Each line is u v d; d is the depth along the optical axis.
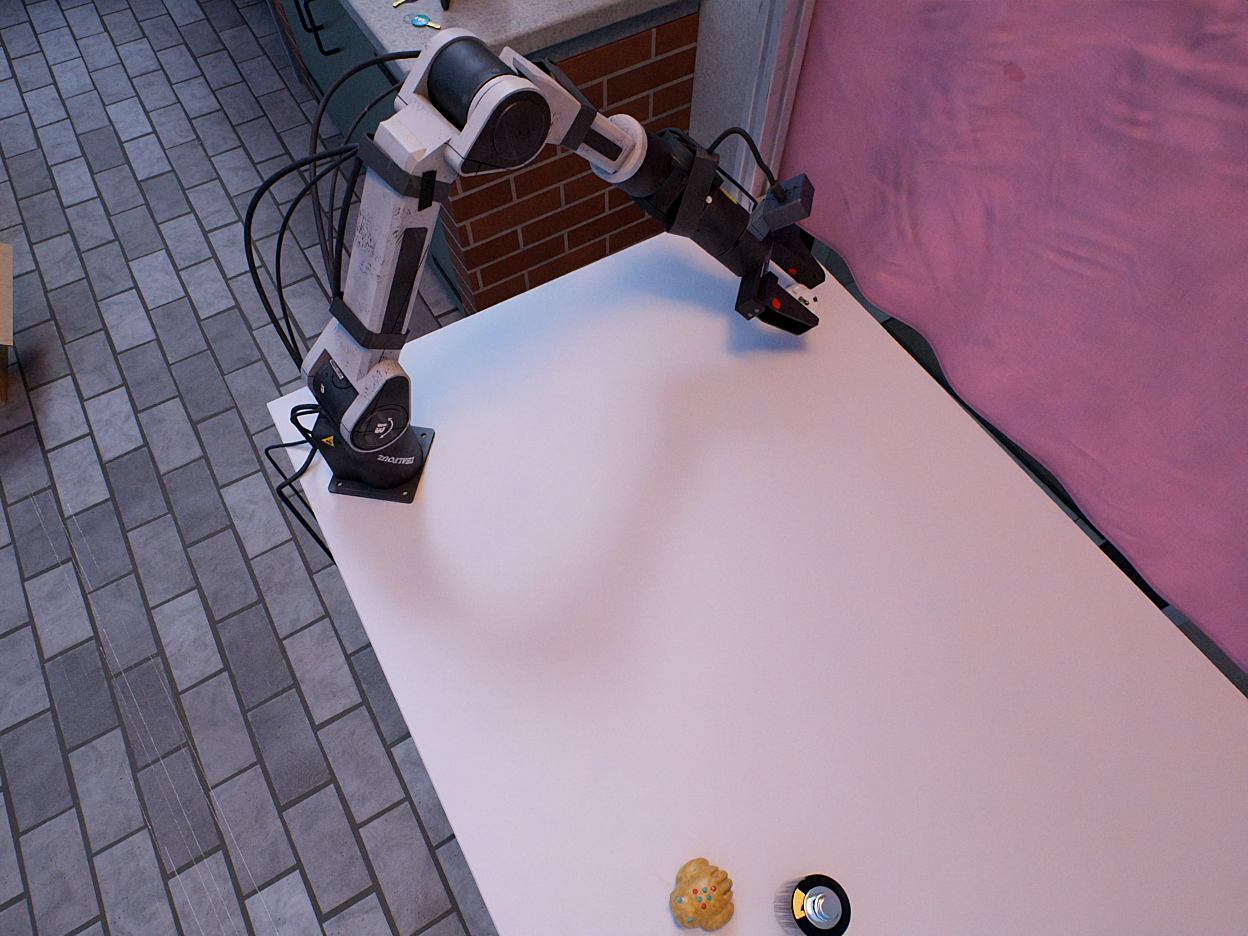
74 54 2.566
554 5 1.307
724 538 0.772
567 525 0.779
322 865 1.370
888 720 0.684
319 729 1.488
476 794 0.653
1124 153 0.582
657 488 0.800
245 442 1.812
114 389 1.888
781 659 0.711
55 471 1.771
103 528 1.699
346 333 0.657
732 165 1.597
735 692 0.696
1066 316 0.693
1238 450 0.613
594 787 0.656
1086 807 0.648
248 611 1.605
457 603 0.737
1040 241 0.683
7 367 1.921
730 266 0.816
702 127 1.628
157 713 1.501
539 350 0.890
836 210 0.927
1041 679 0.702
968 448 0.825
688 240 0.979
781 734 0.678
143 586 1.633
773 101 0.850
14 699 1.515
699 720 0.684
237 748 1.469
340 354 0.674
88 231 2.157
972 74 0.667
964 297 0.811
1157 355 0.645
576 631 0.724
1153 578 0.739
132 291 2.046
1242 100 0.502
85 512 1.718
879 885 0.619
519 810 0.647
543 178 1.557
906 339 1.959
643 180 0.712
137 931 1.319
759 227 0.782
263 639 1.575
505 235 1.618
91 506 1.728
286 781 1.440
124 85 2.485
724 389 0.863
